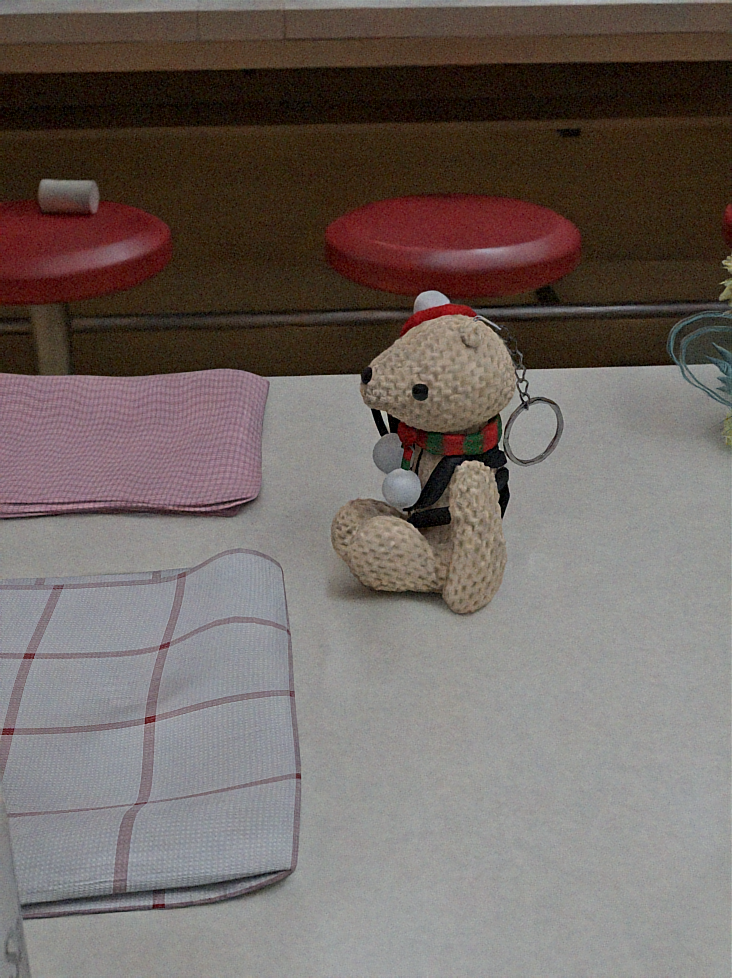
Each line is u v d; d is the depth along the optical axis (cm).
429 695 51.7
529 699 51.4
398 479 55.7
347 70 247.1
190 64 207.7
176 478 66.5
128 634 54.7
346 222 198.6
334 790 46.8
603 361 273.4
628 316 252.3
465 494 54.8
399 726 50.0
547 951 40.2
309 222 258.4
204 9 204.6
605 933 40.8
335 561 60.7
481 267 184.5
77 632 54.8
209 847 42.3
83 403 73.9
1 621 55.5
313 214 257.8
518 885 42.6
